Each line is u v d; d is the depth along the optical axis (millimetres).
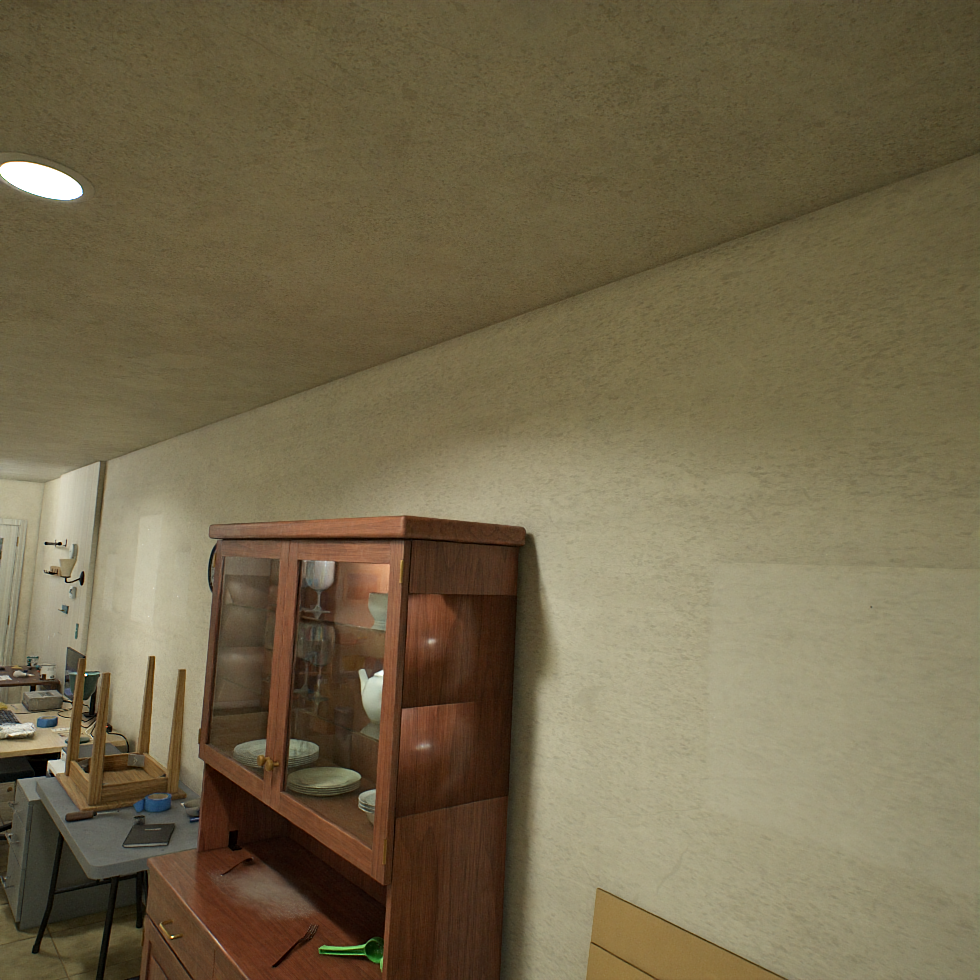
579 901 1622
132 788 3222
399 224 1496
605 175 1275
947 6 870
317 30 959
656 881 1475
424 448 2285
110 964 3299
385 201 1403
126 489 5116
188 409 3508
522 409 1944
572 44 963
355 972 1794
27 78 1086
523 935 1743
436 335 2203
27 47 1019
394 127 1164
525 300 1883
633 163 1234
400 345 2321
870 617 1211
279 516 3076
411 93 1078
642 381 1638
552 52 979
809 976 1227
